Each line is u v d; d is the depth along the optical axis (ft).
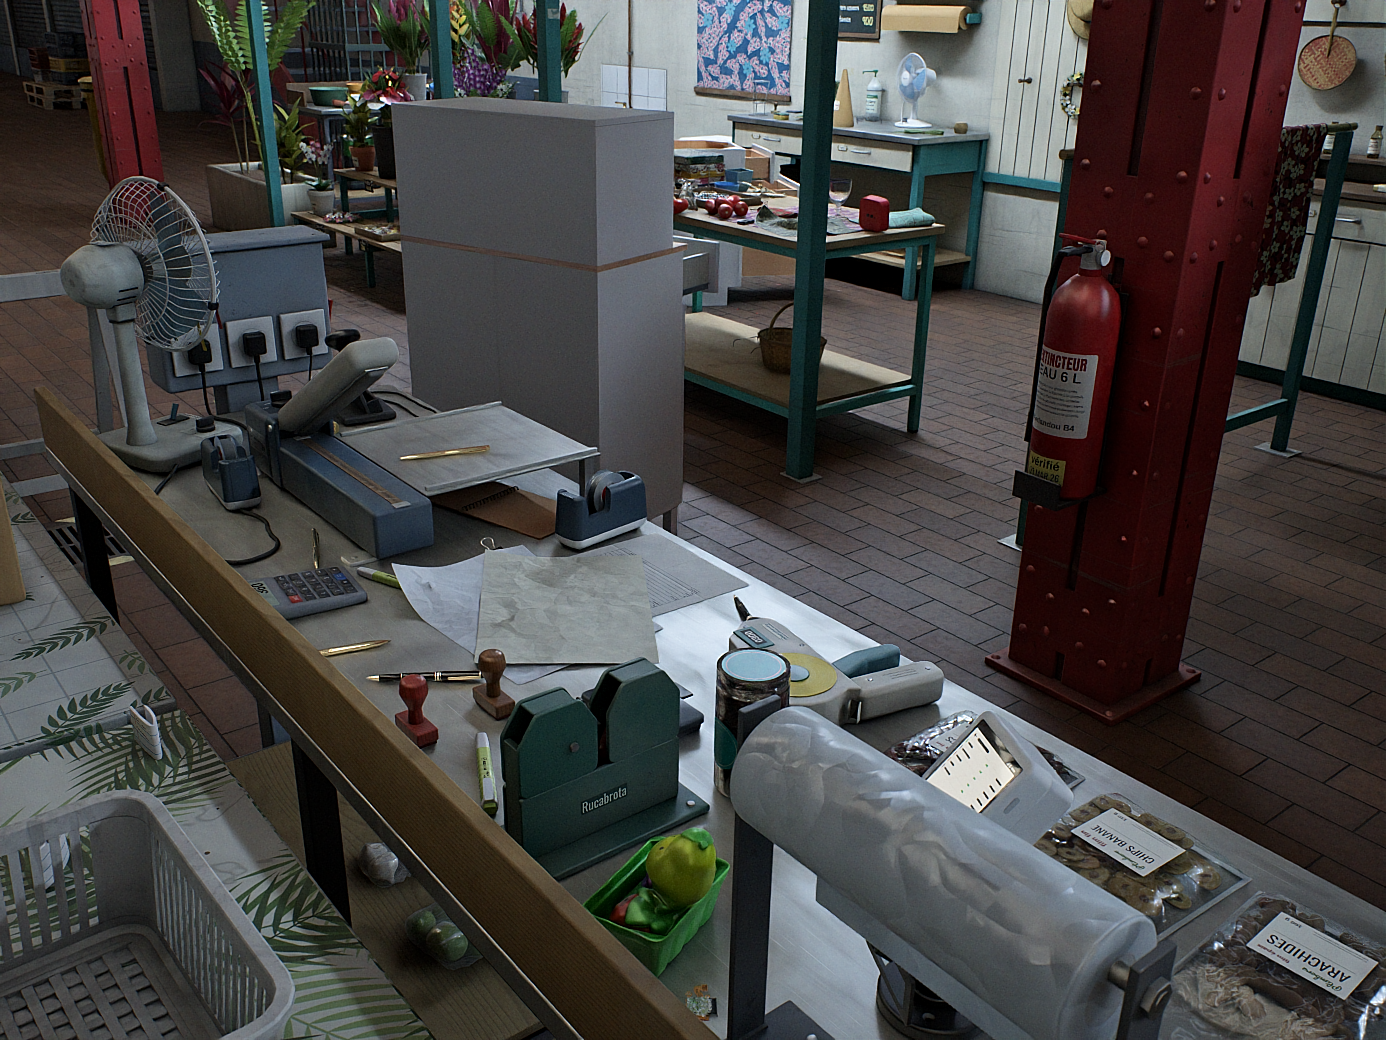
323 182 26.373
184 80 55.262
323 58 34.792
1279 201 13.720
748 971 2.898
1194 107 8.087
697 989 3.144
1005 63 22.297
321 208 25.139
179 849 2.931
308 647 4.076
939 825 2.232
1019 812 2.760
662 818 3.757
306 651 4.051
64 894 3.096
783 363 15.878
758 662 3.836
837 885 2.366
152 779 3.831
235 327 7.297
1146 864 3.475
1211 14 7.862
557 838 3.600
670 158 11.019
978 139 22.774
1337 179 14.242
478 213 11.108
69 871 3.426
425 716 4.313
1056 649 10.019
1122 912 2.025
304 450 6.063
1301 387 18.131
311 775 4.564
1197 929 3.381
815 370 13.946
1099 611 9.597
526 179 10.672
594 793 3.635
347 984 3.055
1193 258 8.425
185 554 4.916
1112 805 3.770
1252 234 8.833
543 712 3.421
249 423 6.355
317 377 5.561
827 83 12.732
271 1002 2.567
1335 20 17.673
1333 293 17.310
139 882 3.171
